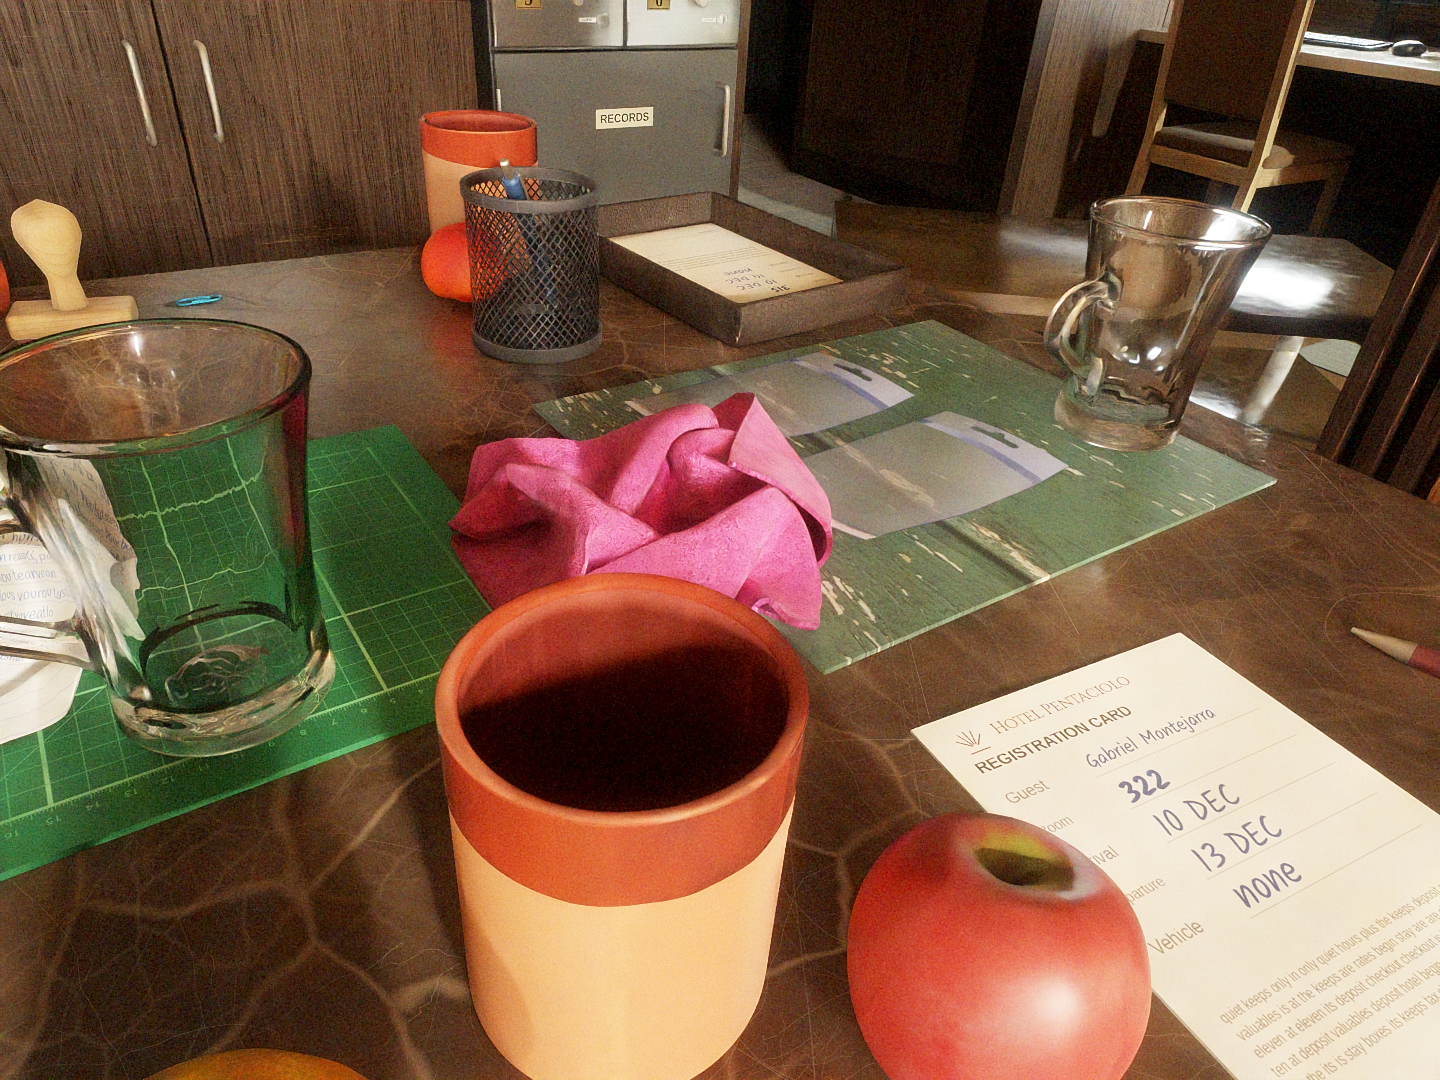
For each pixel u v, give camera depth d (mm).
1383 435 1469
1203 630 418
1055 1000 207
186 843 297
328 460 486
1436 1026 272
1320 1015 272
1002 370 637
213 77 1549
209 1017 254
